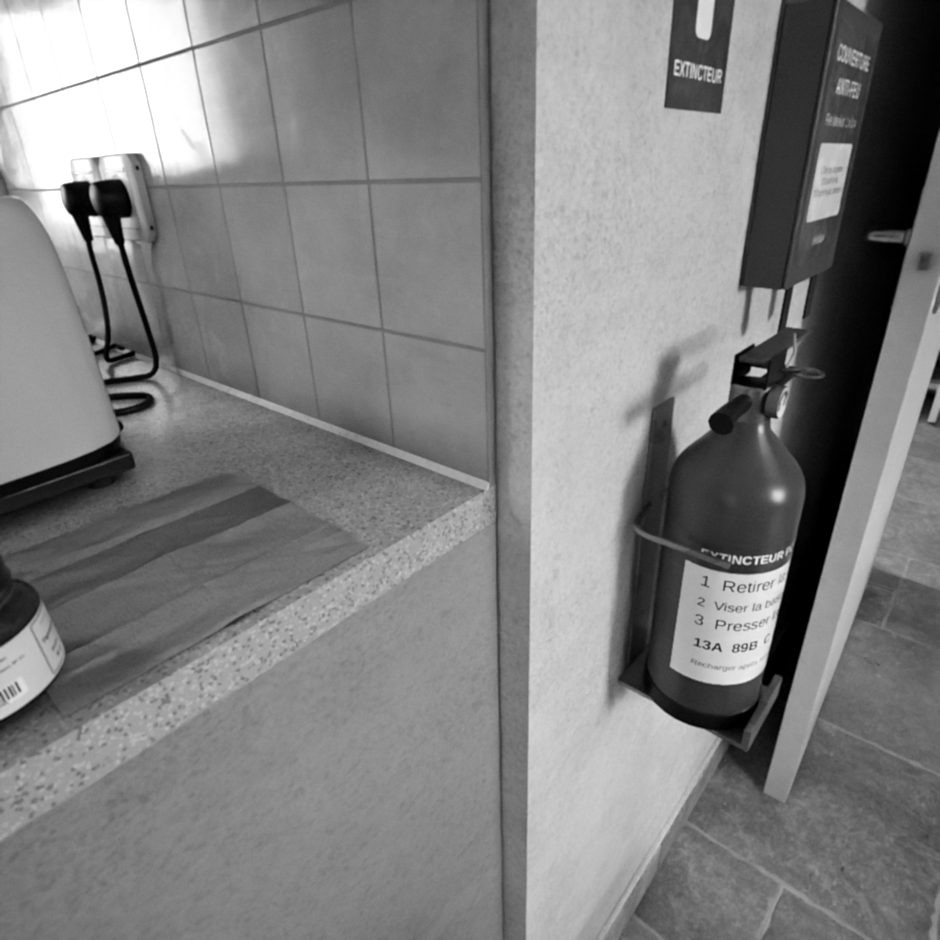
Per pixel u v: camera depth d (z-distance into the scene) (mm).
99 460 448
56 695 270
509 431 416
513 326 382
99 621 314
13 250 377
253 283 546
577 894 770
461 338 402
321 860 403
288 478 459
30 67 700
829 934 969
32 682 260
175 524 401
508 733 547
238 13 434
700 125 467
